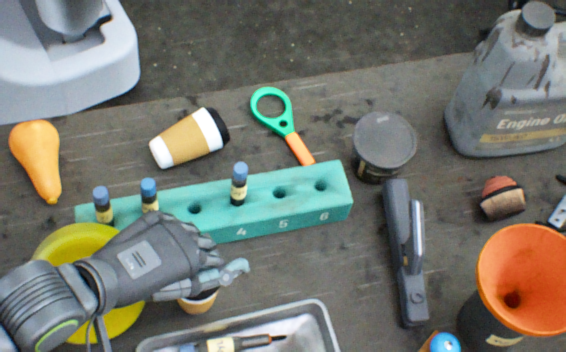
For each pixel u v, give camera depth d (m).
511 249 1.077
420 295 1.149
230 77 2.373
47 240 1.076
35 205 1.216
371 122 1.248
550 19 1.078
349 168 1.289
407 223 1.200
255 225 1.182
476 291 1.123
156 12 2.452
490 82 1.157
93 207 1.155
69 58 2.132
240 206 1.175
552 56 1.109
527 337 1.191
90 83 2.174
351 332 1.172
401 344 1.171
